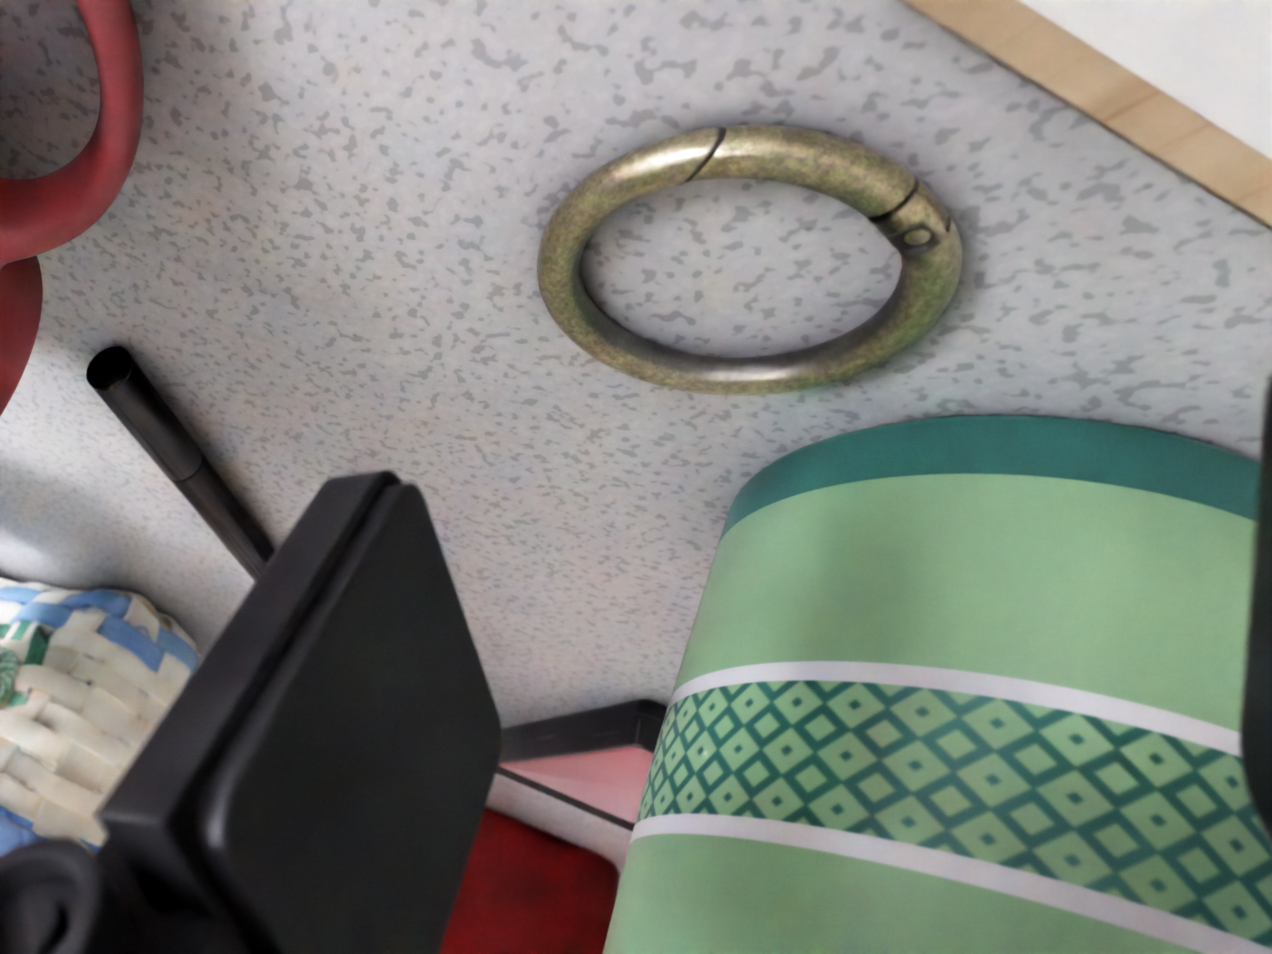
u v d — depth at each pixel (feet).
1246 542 0.386
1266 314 0.351
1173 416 0.407
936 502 0.431
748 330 0.455
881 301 0.411
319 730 0.200
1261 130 0.287
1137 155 0.318
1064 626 0.381
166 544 1.093
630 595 0.757
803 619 0.447
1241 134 0.290
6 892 0.189
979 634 0.392
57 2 0.435
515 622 0.901
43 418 0.892
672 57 0.349
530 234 0.453
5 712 1.186
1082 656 0.373
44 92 0.492
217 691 0.193
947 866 0.357
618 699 0.984
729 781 0.436
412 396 0.618
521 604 0.857
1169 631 0.371
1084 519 0.399
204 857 0.174
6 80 0.495
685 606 0.738
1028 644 0.382
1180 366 0.384
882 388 0.456
